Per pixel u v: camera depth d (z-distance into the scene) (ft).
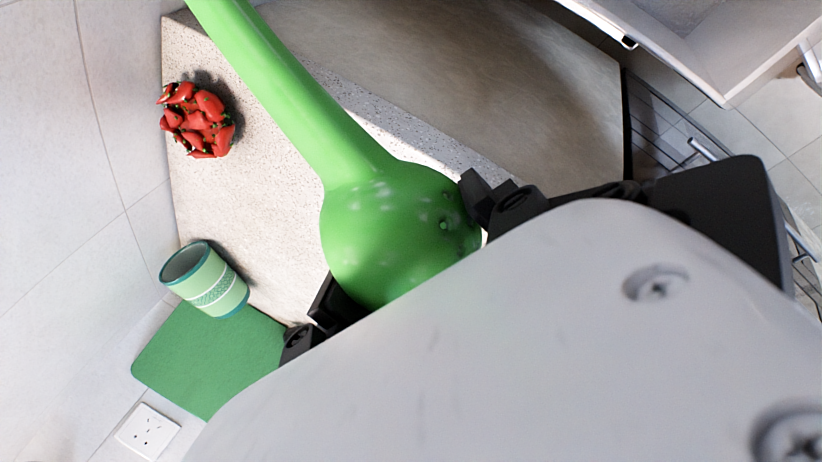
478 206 0.305
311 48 1.101
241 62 0.358
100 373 1.828
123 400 1.804
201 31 0.852
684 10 0.698
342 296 0.388
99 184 1.094
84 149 0.937
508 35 1.818
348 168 0.379
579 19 2.617
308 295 1.724
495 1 2.154
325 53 1.110
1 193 0.736
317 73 0.909
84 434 1.609
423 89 1.183
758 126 2.540
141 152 1.200
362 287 0.375
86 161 0.974
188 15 0.873
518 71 1.566
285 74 0.359
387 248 0.356
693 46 0.687
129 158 1.159
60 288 1.191
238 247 1.654
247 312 2.155
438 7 1.701
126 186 1.241
